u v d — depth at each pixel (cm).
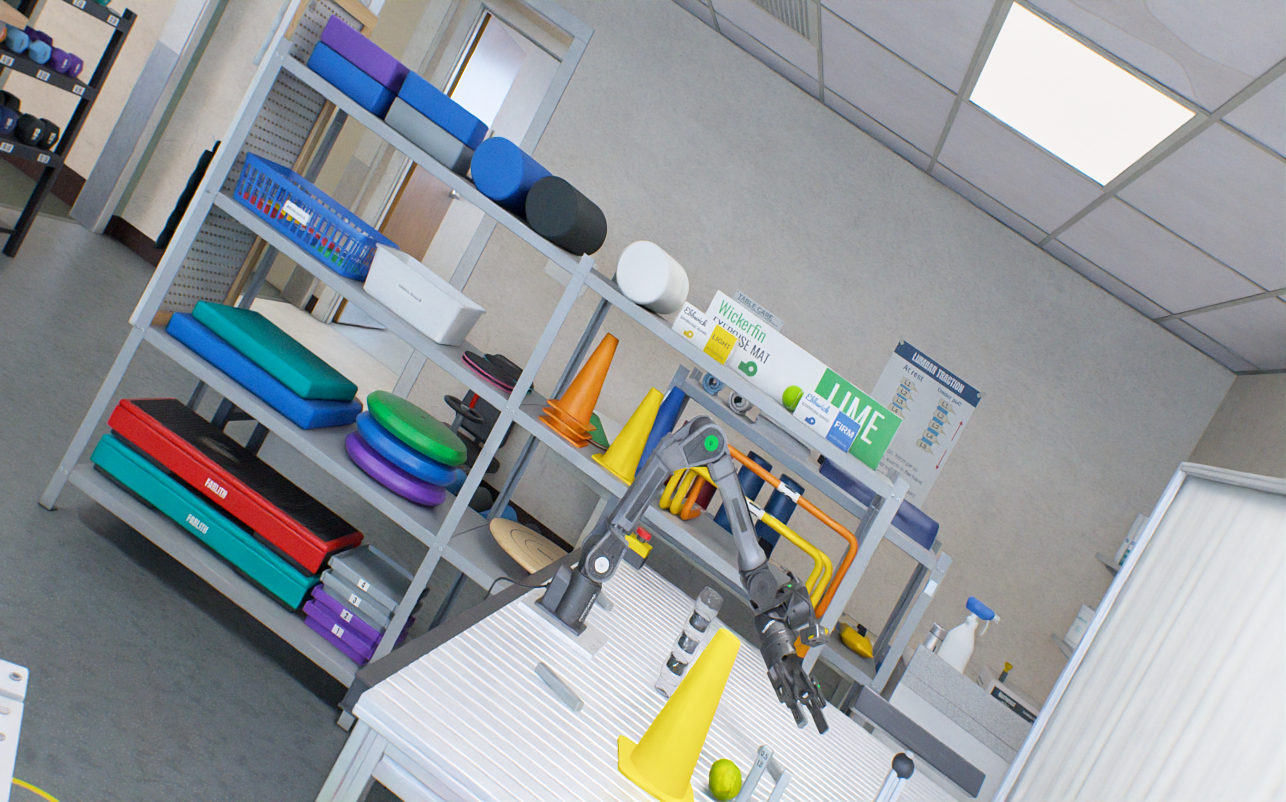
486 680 192.2
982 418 620.6
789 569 632.4
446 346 361.7
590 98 647.8
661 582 327.2
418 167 833.2
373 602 357.3
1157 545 308.9
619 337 644.8
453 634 201.6
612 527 240.6
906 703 384.1
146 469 364.4
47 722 276.9
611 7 646.7
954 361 622.5
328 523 374.2
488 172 348.0
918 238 625.3
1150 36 316.8
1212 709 229.7
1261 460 515.0
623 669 240.7
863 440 358.5
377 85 358.9
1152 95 351.1
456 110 357.0
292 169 399.2
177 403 388.1
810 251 632.2
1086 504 614.0
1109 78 359.0
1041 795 296.1
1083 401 614.5
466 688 184.7
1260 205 378.5
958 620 621.4
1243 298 477.9
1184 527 296.5
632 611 282.5
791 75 620.9
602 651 241.9
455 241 1012.6
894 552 625.6
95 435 428.1
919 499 624.0
